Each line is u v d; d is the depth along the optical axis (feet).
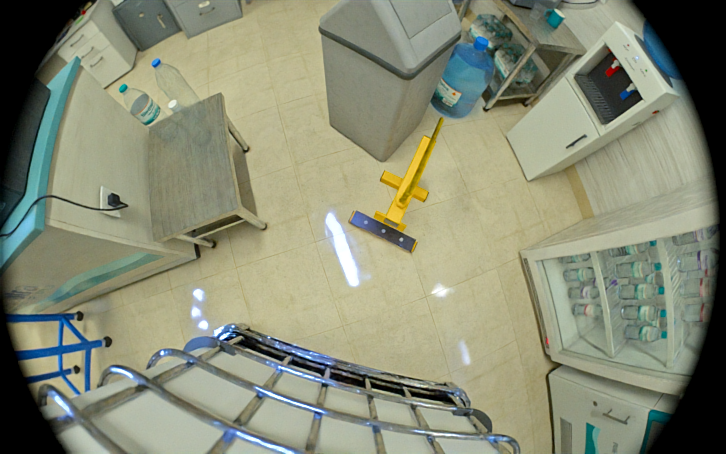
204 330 3.626
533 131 3.619
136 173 2.455
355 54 2.342
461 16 3.736
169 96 4.329
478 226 4.079
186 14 3.924
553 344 3.293
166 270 3.751
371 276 3.882
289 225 3.961
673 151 1.797
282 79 4.428
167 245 2.865
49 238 1.200
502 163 4.303
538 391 3.623
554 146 3.293
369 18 1.800
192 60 4.515
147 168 2.713
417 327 3.779
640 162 2.526
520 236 4.084
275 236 3.925
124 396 1.022
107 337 3.324
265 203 4.005
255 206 3.991
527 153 3.963
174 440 0.985
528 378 3.667
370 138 3.718
